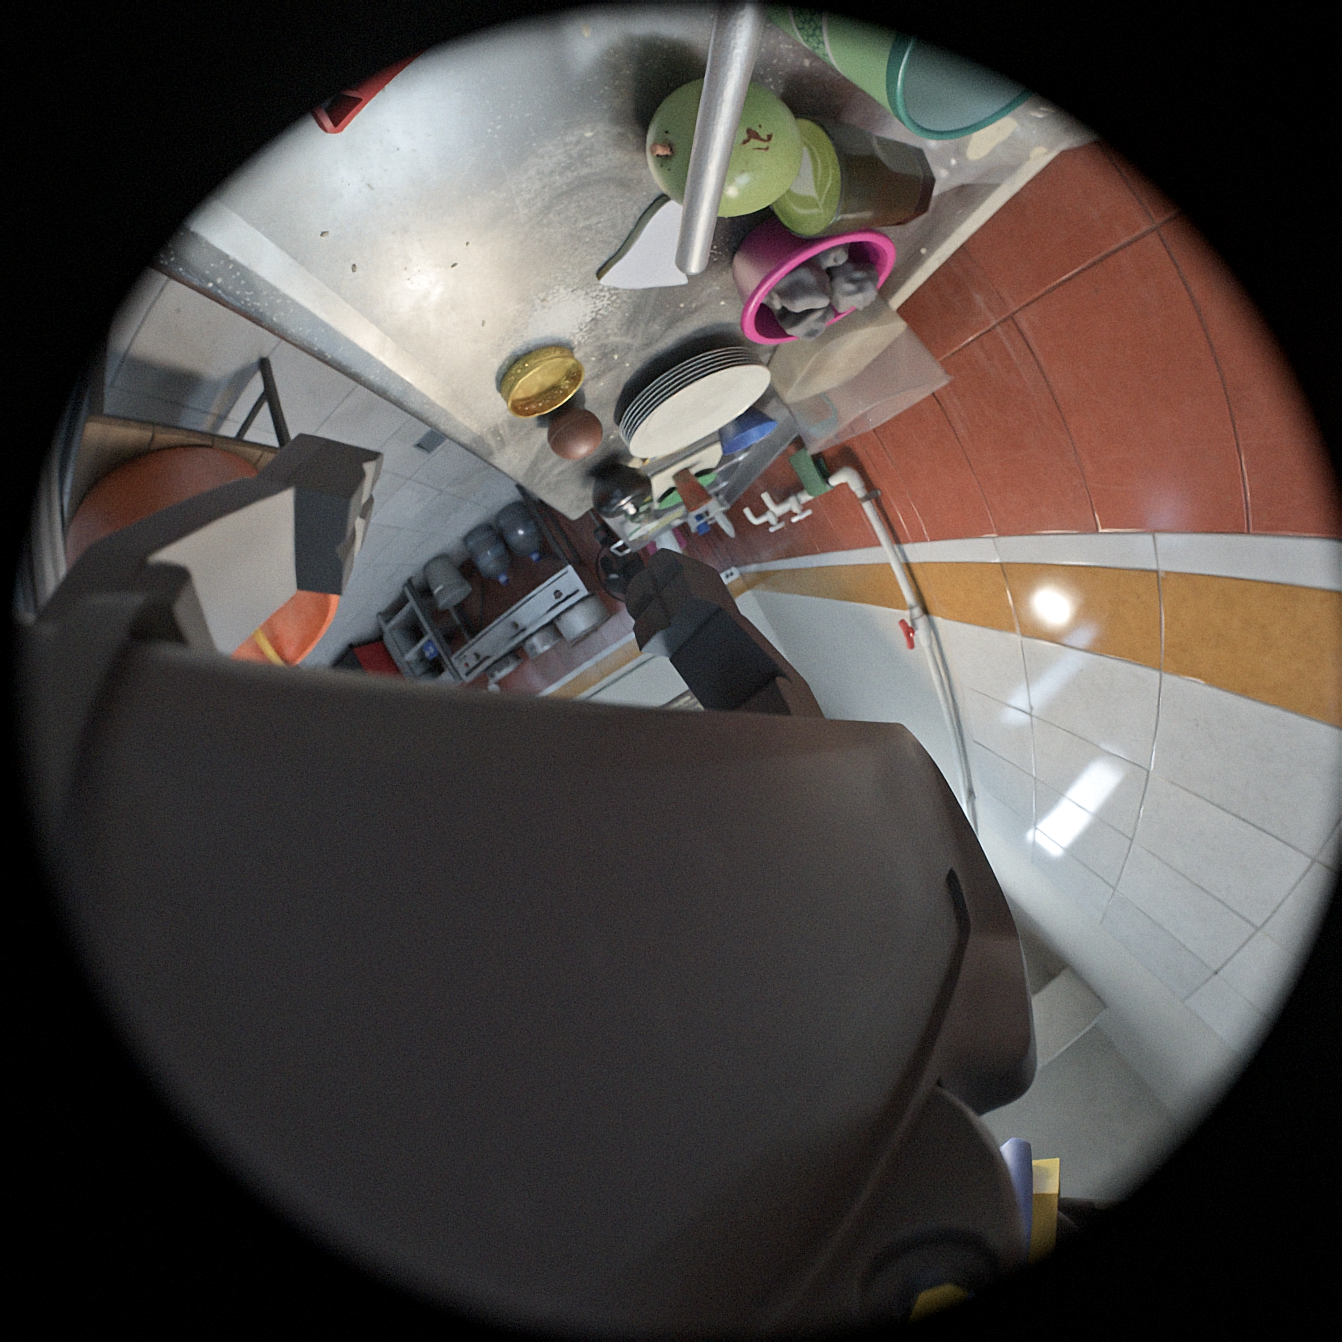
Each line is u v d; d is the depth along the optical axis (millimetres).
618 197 100
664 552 78
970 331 271
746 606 2946
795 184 93
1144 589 241
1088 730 432
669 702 3223
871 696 1639
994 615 597
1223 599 131
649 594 81
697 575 77
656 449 518
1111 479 223
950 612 749
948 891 60
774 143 51
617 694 3180
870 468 719
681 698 3223
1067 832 556
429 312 120
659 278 185
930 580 763
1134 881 340
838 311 224
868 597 1139
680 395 385
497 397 248
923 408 457
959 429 419
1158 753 276
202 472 203
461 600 2864
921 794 69
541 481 488
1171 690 236
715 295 241
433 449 1223
